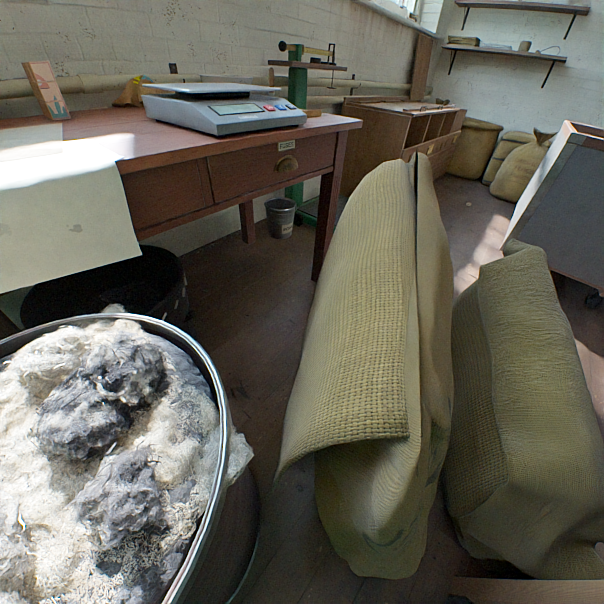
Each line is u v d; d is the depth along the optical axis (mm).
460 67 2796
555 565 427
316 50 1372
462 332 695
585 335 1220
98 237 429
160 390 300
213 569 267
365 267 459
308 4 1339
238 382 942
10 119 686
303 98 1434
